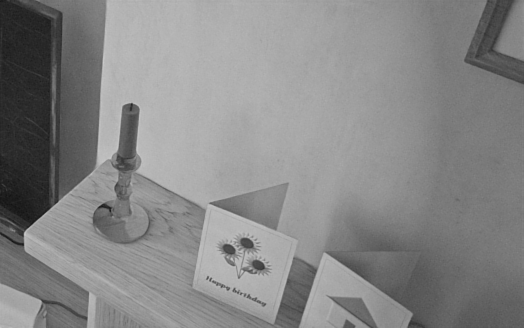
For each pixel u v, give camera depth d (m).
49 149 1.507
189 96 1.044
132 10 1.033
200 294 1.011
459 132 0.834
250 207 0.958
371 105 0.884
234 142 1.035
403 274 0.902
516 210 0.837
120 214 1.077
